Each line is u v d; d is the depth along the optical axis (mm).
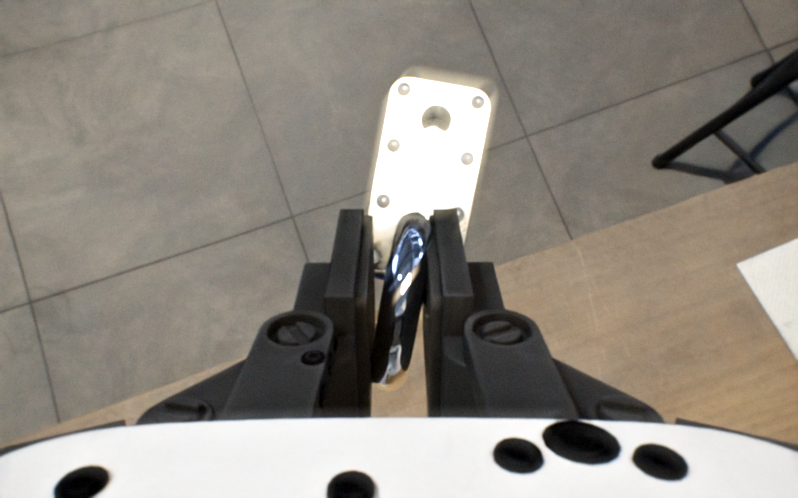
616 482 73
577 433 80
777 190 545
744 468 76
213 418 102
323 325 115
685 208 542
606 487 72
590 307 524
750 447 80
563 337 519
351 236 137
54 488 73
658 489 72
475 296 132
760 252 534
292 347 108
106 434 82
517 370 102
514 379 101
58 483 74
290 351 107
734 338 518
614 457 76
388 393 509
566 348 517
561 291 527
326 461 75
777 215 541
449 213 146
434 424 82
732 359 515
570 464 75
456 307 117
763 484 74
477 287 135
